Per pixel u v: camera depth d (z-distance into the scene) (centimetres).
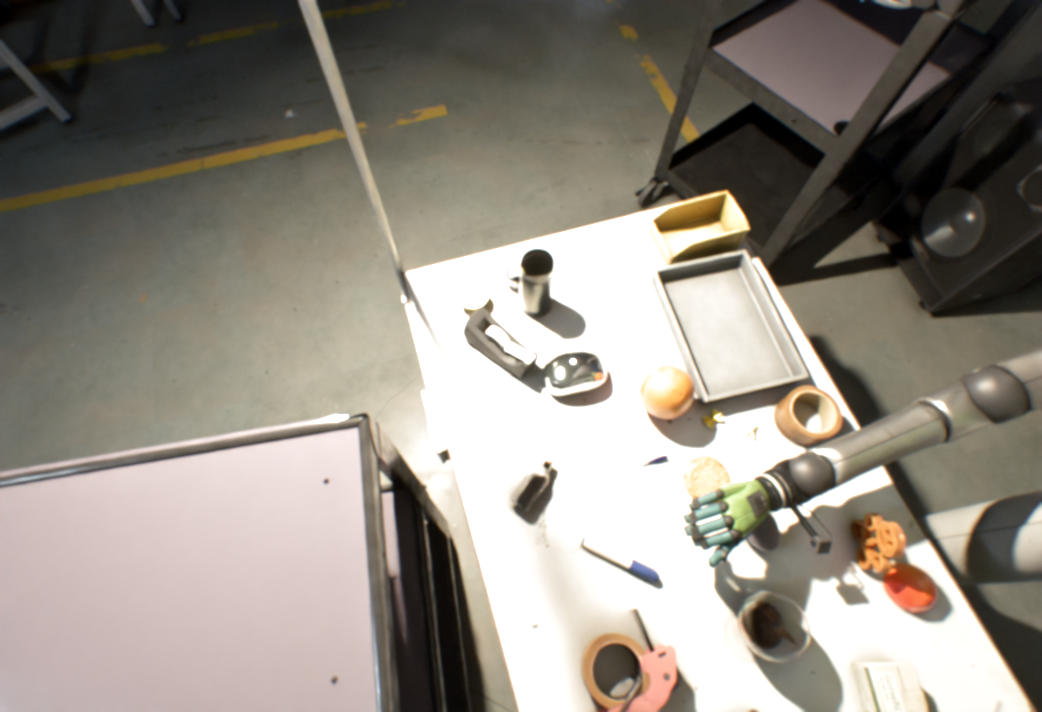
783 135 209.3
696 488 95.5
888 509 94.8
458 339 109.6
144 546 65.2
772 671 84.5
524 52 259.8
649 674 79.7
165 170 230.0
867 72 154.4
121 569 64.1
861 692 82.4
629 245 119.0
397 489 106.1
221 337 196.2
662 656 80.1
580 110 243.1
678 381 93.9
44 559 64.7
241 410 184.3
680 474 97.7
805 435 95.8
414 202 221.7
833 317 197.6
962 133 169.2
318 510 66.9
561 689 83.7
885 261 207.6
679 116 181.2
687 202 114.4
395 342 194.8
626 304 112.7
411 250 211.6
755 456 98.9
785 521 94.0
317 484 68.2
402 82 251.7
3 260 211.0
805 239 212.3
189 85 251.8
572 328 110.4
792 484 83.0
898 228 198.6
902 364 189.4
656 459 98.0
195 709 58.1
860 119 134.5
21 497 67.8
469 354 108.2
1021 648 152.5
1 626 61.7
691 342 108.4
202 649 60.5
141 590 63.1
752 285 112.3
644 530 93.7
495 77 252.6
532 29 266.8
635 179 225.9
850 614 87.8
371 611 61.7
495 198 222.2
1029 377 81.9
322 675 59.3
